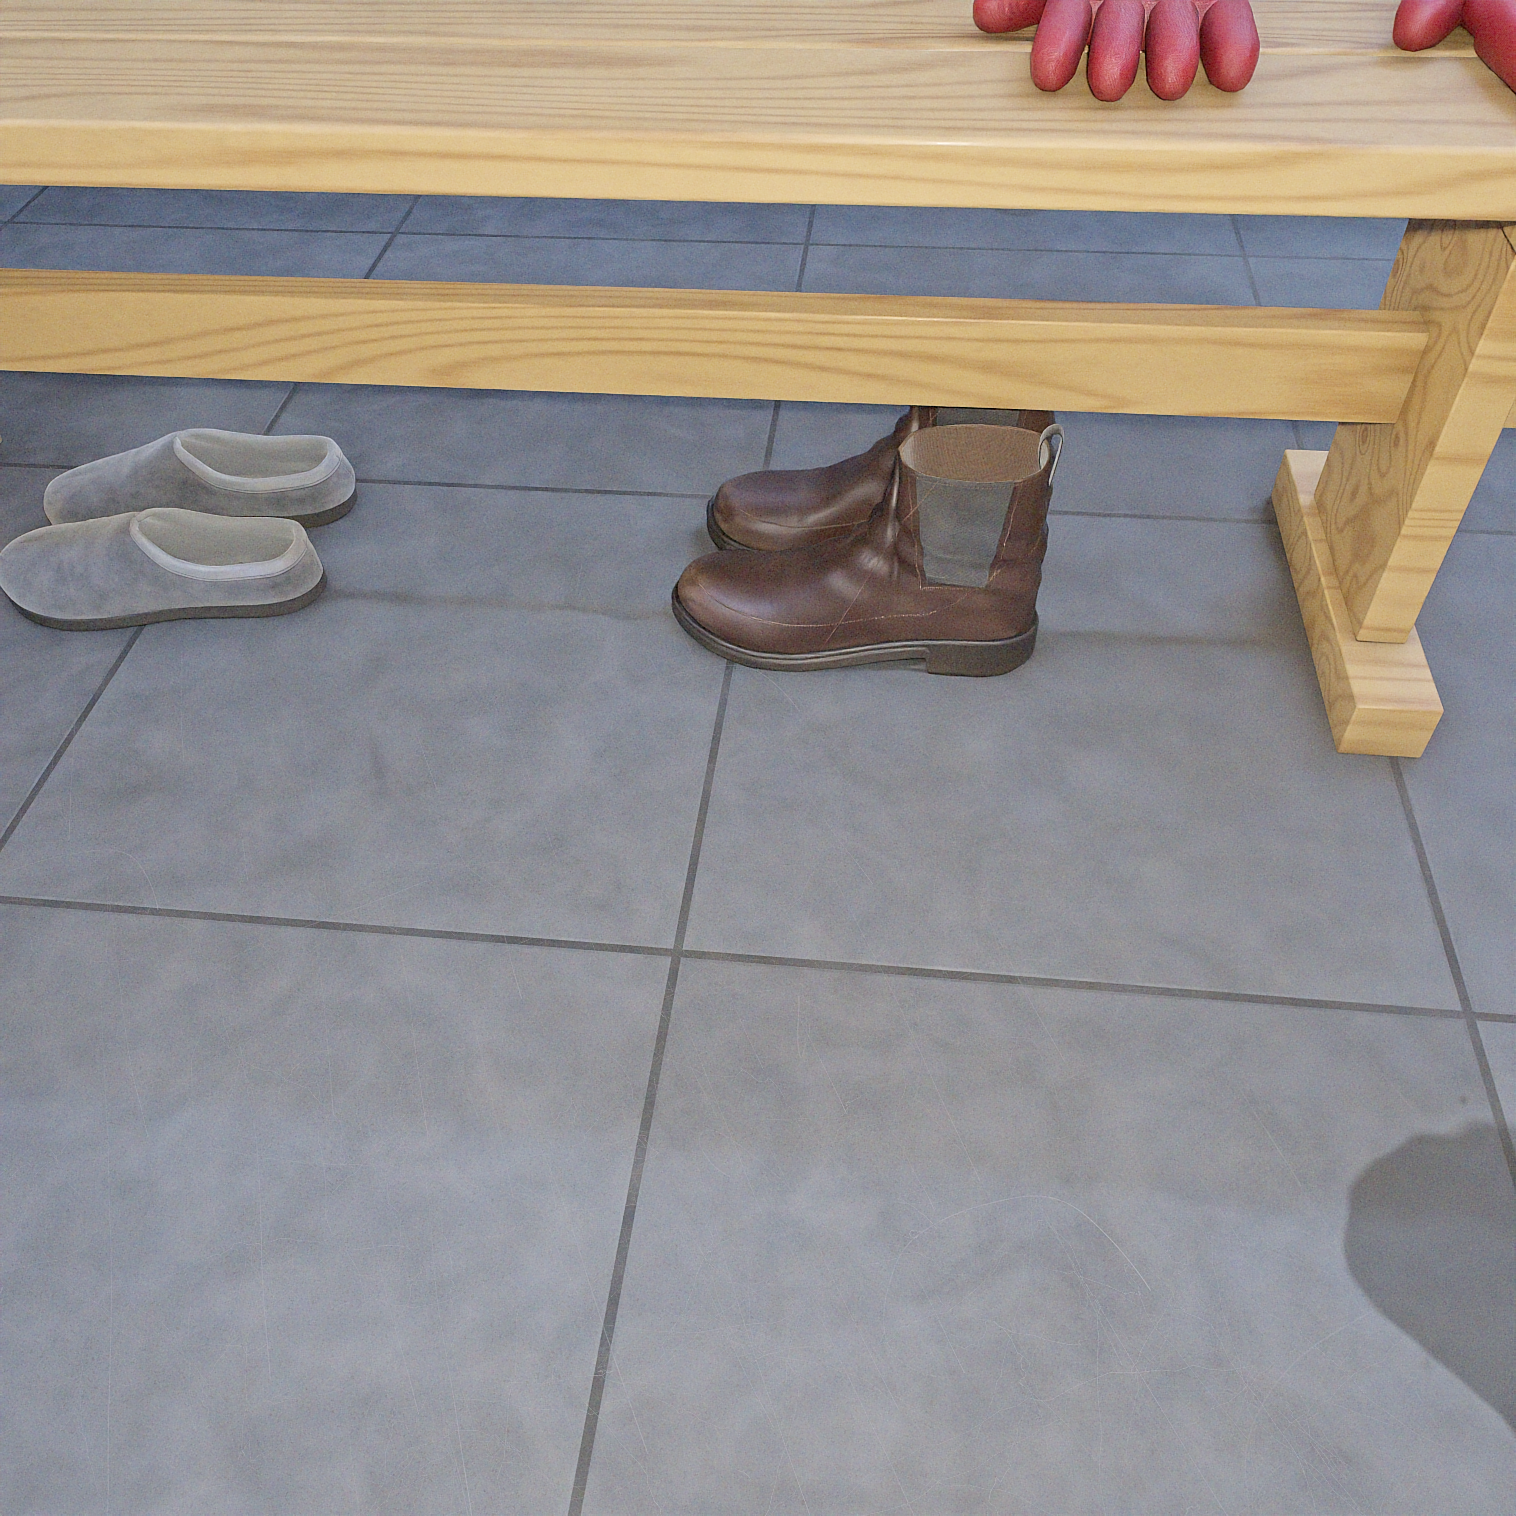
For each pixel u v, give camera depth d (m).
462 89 0.712
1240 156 0.642
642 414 1.302
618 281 1.490
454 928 0.882
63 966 0.869
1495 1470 0.644
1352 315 0.895
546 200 1.637
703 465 1.240
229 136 0.691
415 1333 0.702
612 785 0.966
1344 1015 0.819
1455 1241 0.721
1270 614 1.076
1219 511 1.171
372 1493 0.650
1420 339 0.879
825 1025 0.824
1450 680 1.018
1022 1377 0.679
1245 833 0.920
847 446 1.255
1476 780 0.948
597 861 0.918
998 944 0.862
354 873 0.916
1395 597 0.944
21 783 0.983
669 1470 0.653
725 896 0.894
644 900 0.894
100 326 0.986
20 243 1.594
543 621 1.093
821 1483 0.648
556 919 0.885
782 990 0.842
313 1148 0.776
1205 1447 0.654
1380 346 0.886
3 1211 0.754
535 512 1.197
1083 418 1.277
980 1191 0.747
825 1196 0.748
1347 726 0.950
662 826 0.938
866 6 0.784
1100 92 0.662
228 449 1.196
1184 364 0.911
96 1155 0.777
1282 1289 0.706
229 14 0.804
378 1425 0.671
